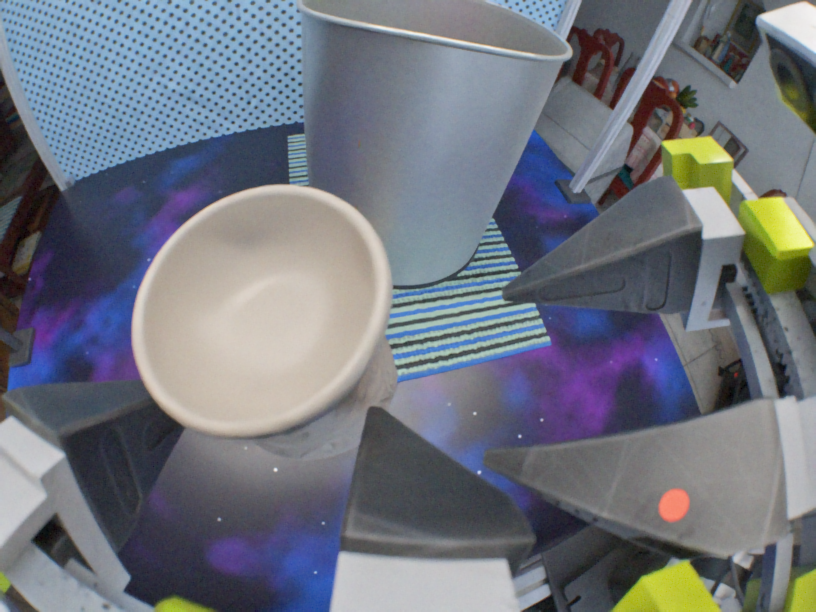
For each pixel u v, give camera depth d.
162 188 0.477
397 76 0.203
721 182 0.078
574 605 0.228
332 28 0.187
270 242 0.092
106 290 0.375
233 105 0.513
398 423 0.084
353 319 0.083
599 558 0.259
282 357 0.083
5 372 0.595
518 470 0.062
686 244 0.066
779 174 0.982
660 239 0.069
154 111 0.449
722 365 1.527
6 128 1.348
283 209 0.086
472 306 0.442
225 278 0.089
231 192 0.488
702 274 0.070
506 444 0.363
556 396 0.399
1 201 0.862
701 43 1.211
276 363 0.082
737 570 0.117
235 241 0.089
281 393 0.076
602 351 0.441
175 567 0.238
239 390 0.076
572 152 1.018
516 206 0.556
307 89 0.261
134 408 0.057
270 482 0.309
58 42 0.221
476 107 0.222
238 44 0.412
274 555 0.272
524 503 0.331
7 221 0.819
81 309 0.354
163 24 0.318
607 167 1.050
